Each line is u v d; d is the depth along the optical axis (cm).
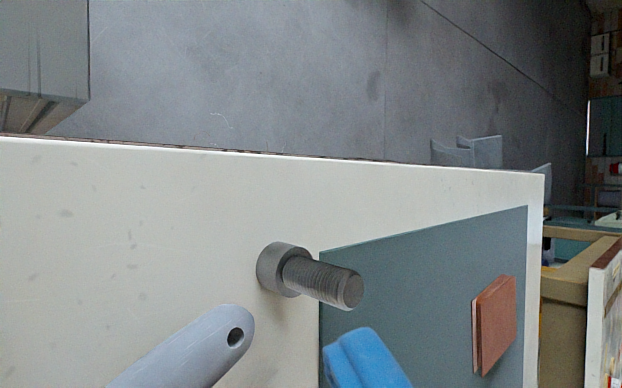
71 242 14.3
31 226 13.4
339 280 16.8
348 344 6.1
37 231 13.5
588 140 520.2
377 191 28.8
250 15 110.8
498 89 263.3
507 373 52.6
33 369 13.6
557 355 77.8
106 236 15.2
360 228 27.4
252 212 20.3
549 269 137.3
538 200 62.5
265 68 115.6
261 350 21.2
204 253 18.4
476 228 42.4
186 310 17.8
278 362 22.1
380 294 28.9
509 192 51.5
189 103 98.1
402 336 31.5
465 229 40.2
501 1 261.1
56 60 21.2
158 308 16.8
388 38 163.1
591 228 162.1
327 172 24.6
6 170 12.8
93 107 82.1
